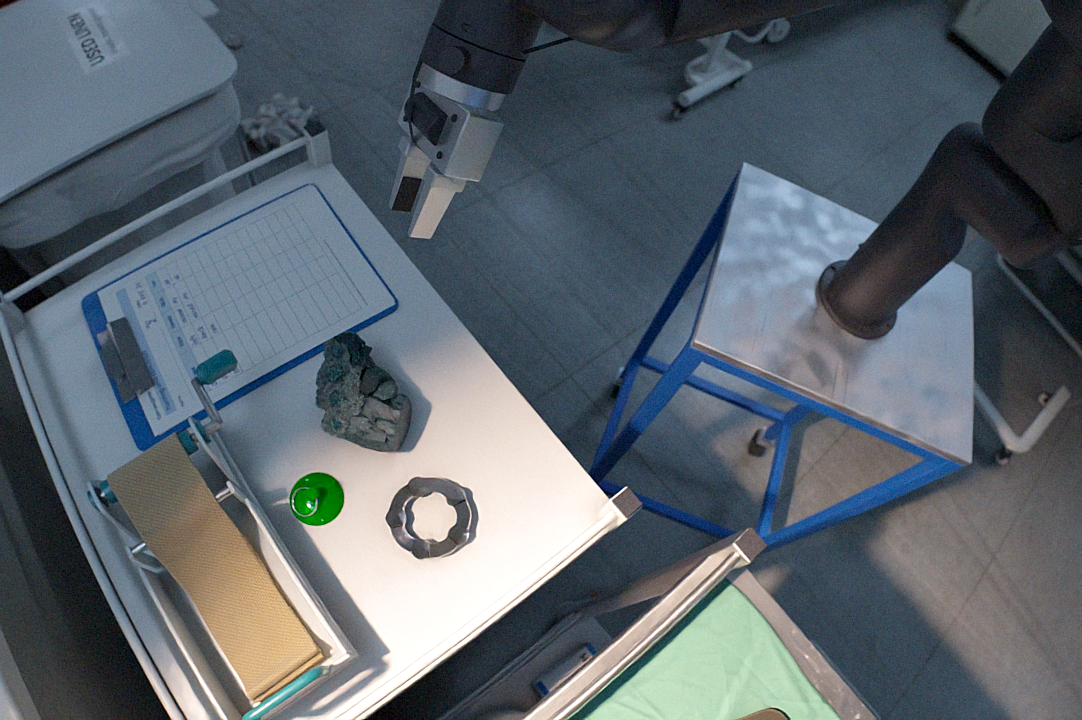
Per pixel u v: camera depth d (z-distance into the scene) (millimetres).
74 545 666
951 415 756
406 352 681
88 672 509
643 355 1427
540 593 1370
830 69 2525
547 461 645
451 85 430
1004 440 1623
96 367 619
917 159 2322
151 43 801
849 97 2444
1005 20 2586
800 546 1495
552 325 1702
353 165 1878
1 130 694
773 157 2163
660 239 1896
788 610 1414
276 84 2015
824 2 345
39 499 641
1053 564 1548
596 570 1411
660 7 386
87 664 518
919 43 2831
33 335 623
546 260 1800
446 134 447
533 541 604
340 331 677
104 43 792
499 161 1959
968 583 1494
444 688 1244
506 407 667
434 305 713
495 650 1298
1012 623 1448
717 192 2030
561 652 1079
